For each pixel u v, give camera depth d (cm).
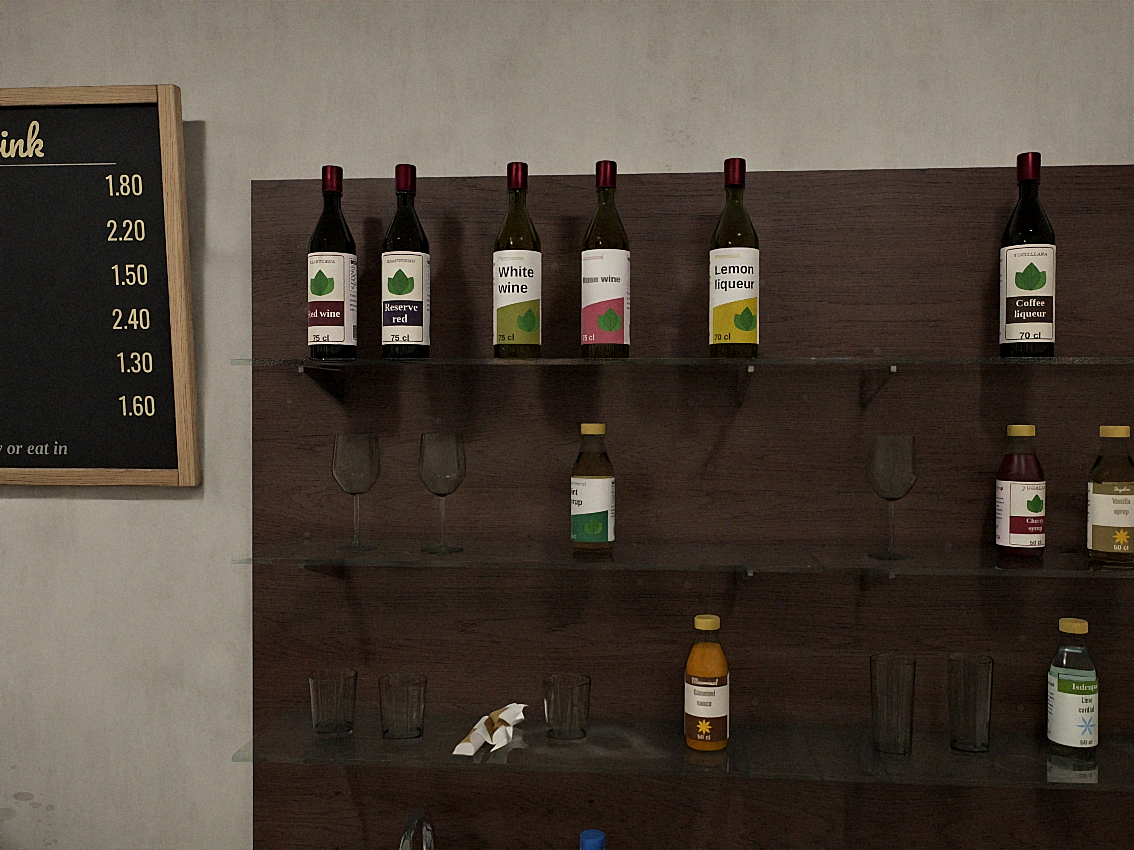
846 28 165.6
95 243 170.6
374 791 171.9
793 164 166.7
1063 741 151.2
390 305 155.8
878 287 163.5
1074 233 160.8
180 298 169.6
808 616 165.2
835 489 164.5
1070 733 150.5
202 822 177.0
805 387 164.7
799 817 165.9
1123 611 161.0
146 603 177.3
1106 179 160.2
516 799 169.8
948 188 162.3
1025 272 147.7
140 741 177.8
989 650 162.9
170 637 177.0
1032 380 161.7
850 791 165.1
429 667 170.7
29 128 169.2
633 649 167.7
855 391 164.0
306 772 172.8
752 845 166.6
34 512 178.8
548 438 168.4
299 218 171.4
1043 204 161.1
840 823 165.3
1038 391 161.6
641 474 167.2
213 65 174.7
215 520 176.0
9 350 174.2
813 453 164.8
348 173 173.0
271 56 173.8
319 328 156.6
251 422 175.2
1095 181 160.4
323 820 172.7
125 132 167.9
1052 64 163.0
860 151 165.7
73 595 178.4
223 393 175.5
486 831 170.3
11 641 179.5
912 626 163.9
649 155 168.6
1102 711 161.6
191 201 175.4
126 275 170.9
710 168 167.8
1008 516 151.5
